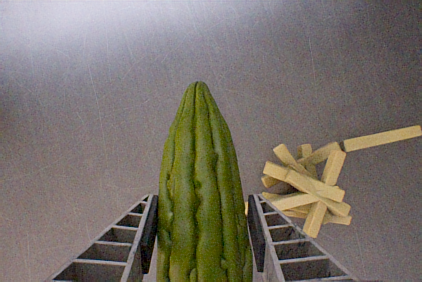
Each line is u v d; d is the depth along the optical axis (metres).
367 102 0.290
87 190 0.279
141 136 0.285
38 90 0.288
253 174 0.282
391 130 0.279
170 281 0.122
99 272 0.100
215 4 0.299
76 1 0.297
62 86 0.288
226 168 0.136
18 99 0.287
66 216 0.276
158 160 0.283
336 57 0.295
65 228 0.275
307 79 0.292
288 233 0.121
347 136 0.287
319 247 0.108
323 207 0.254
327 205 0.253
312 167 0.274
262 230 0.120
